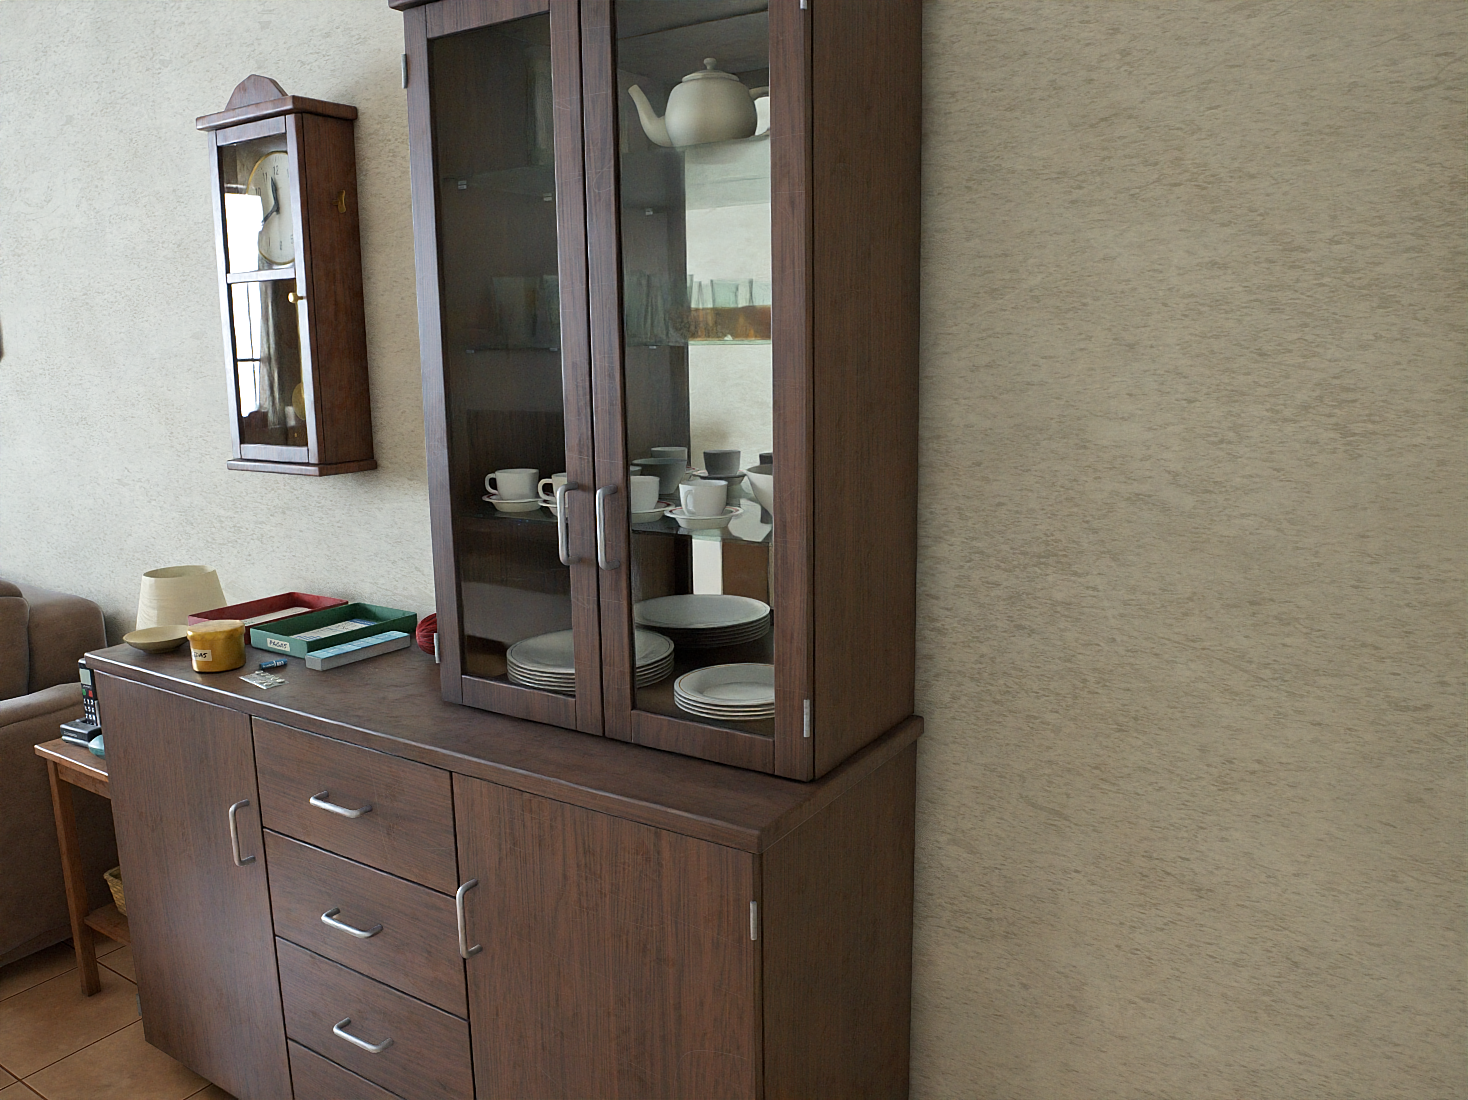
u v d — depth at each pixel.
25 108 2.640
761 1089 1.290
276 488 2.318
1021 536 1.473
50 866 2.434
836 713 1.375
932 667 1.573
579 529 1.458
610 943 1.366
